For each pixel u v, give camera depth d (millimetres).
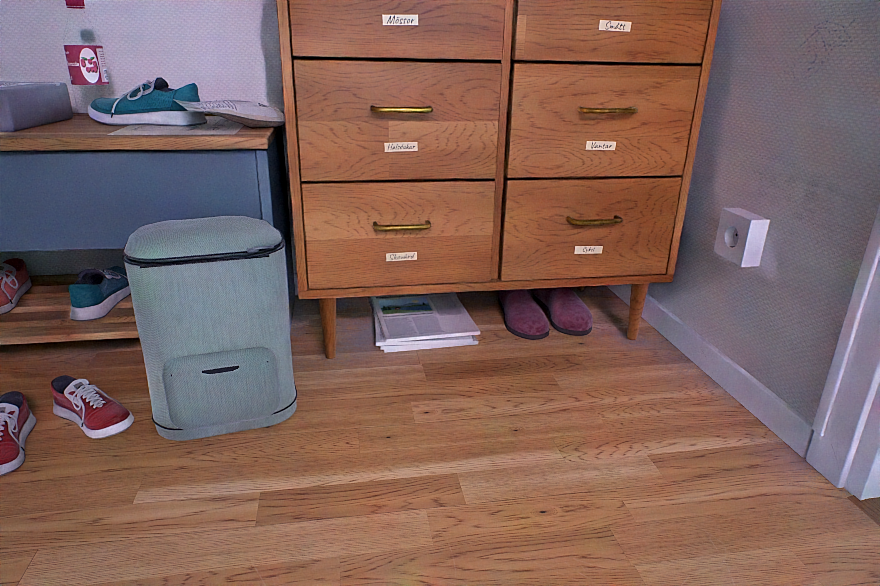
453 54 1050
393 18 1012
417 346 1302
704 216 1237
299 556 776
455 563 771
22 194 1032
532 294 1618
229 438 1004
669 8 1082
